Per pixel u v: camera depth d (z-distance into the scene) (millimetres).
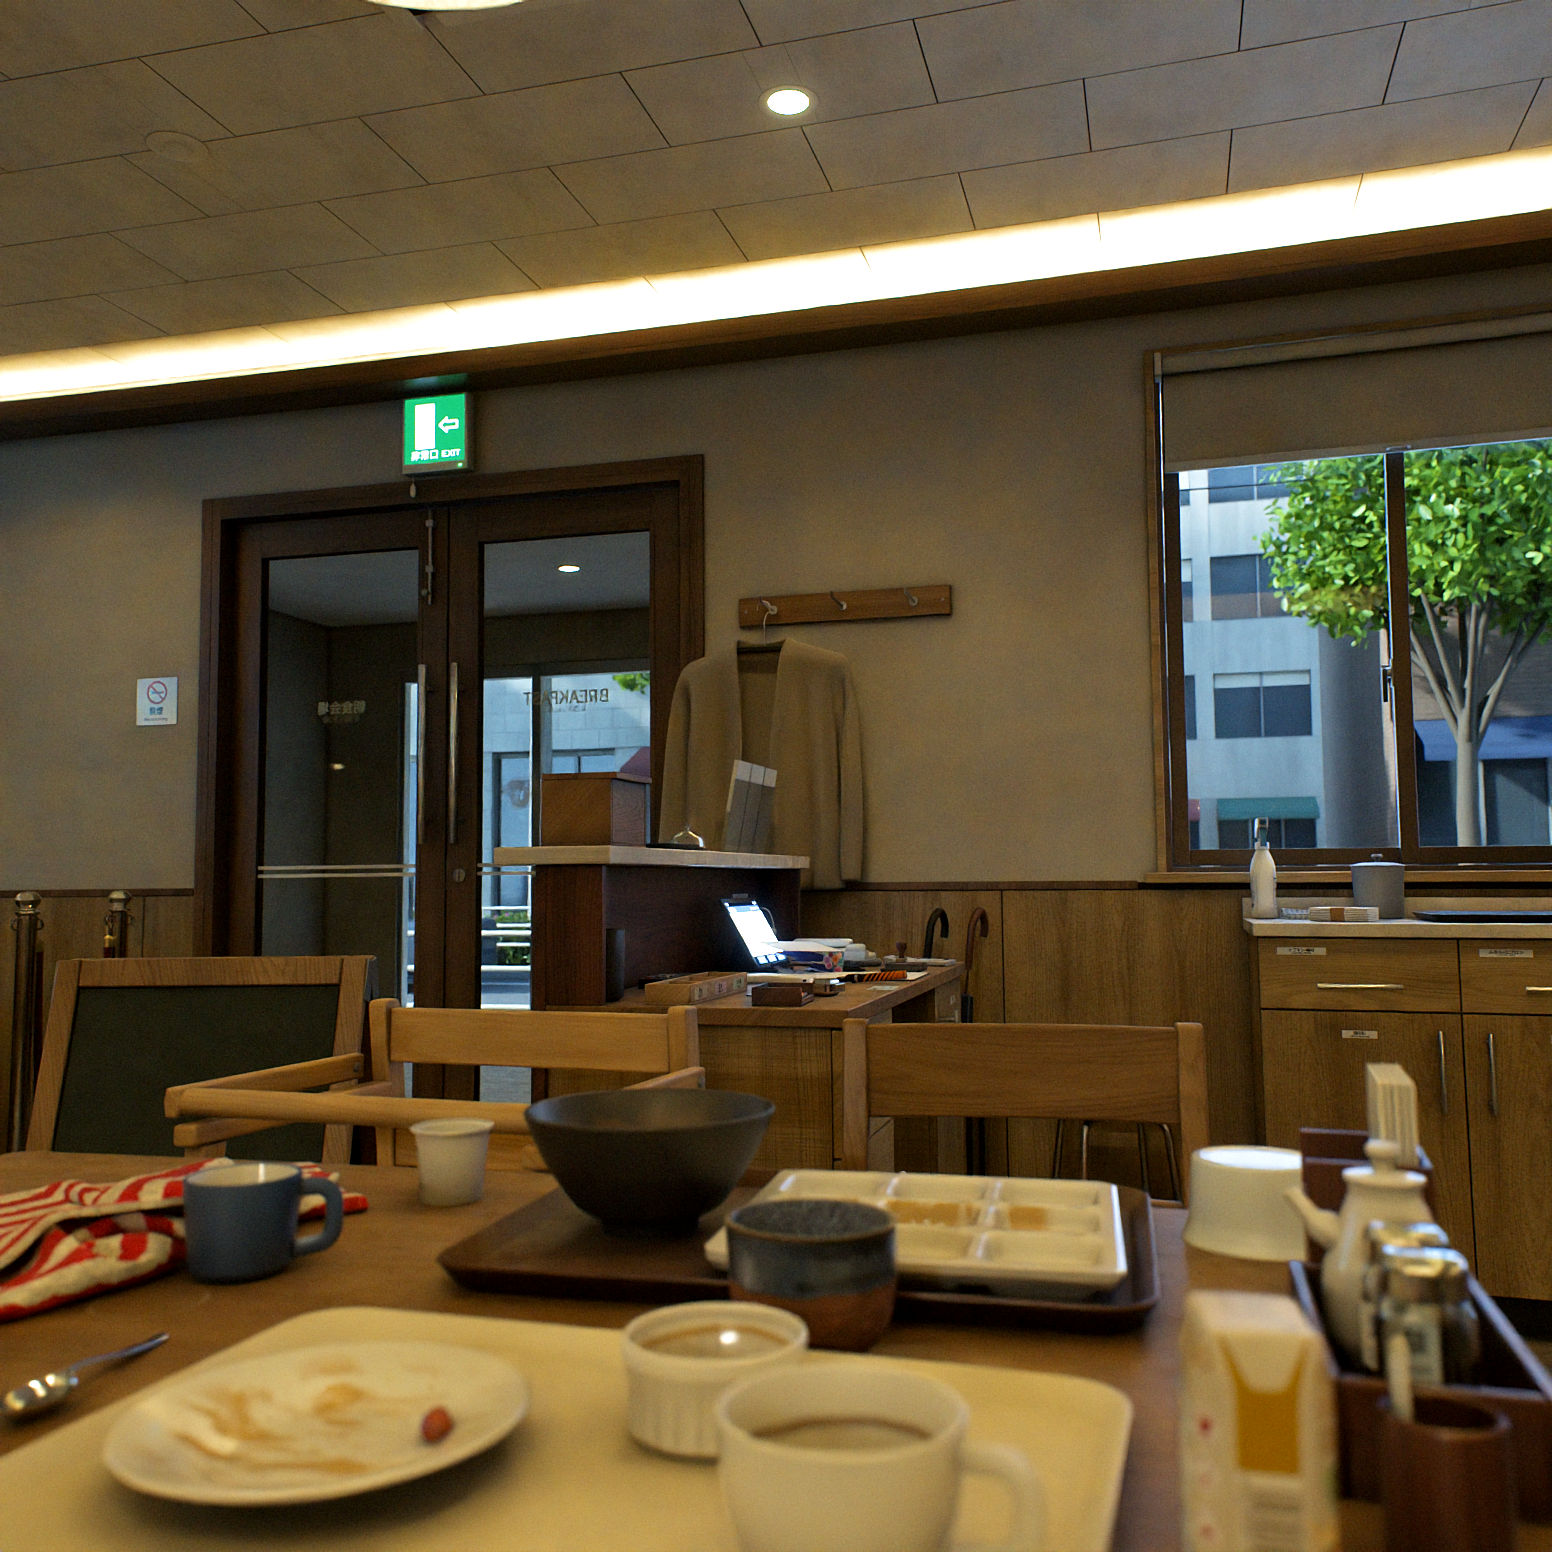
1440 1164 3006
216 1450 573
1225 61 2864
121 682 4553
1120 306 3684
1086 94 2971
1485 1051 2998
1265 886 3394
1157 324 3725
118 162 3232
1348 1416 555
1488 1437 484
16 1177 1188
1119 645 3692
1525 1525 535
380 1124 1354
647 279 3841
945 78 2904
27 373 4544
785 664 3783
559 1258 879
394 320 4113
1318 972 3097
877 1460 423
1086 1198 984
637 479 4094
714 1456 568
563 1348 698
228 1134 1456
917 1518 428
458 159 3210
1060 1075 1587
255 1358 638
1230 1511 430
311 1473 552
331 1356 646
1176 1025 1557
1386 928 3052
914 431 3886
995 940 3726
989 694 3777
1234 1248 902
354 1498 544
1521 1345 598
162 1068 2017
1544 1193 2951
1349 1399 556
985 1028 1606
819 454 3958
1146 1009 3609
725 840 3166
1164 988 3600
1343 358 3589
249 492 4471
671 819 3829
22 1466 563
